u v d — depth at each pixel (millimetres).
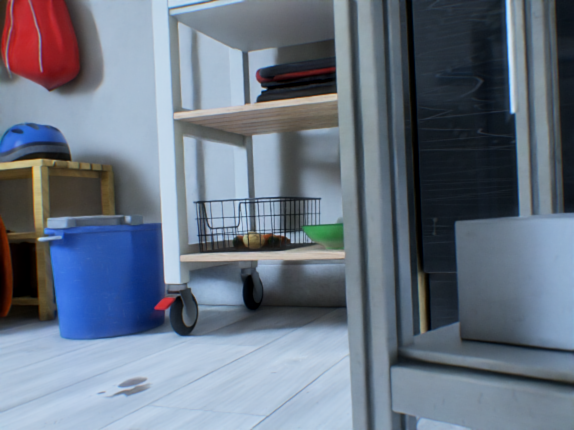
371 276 506
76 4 2096
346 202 521
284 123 1528
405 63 1095
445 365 494
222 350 1251
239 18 1440
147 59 1993
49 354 1289
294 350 1221
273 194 1837
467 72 1055
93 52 2074
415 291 1097
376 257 502
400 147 519
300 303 1797
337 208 1763
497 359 461
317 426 778
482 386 444
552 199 751
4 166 1794
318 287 1774
